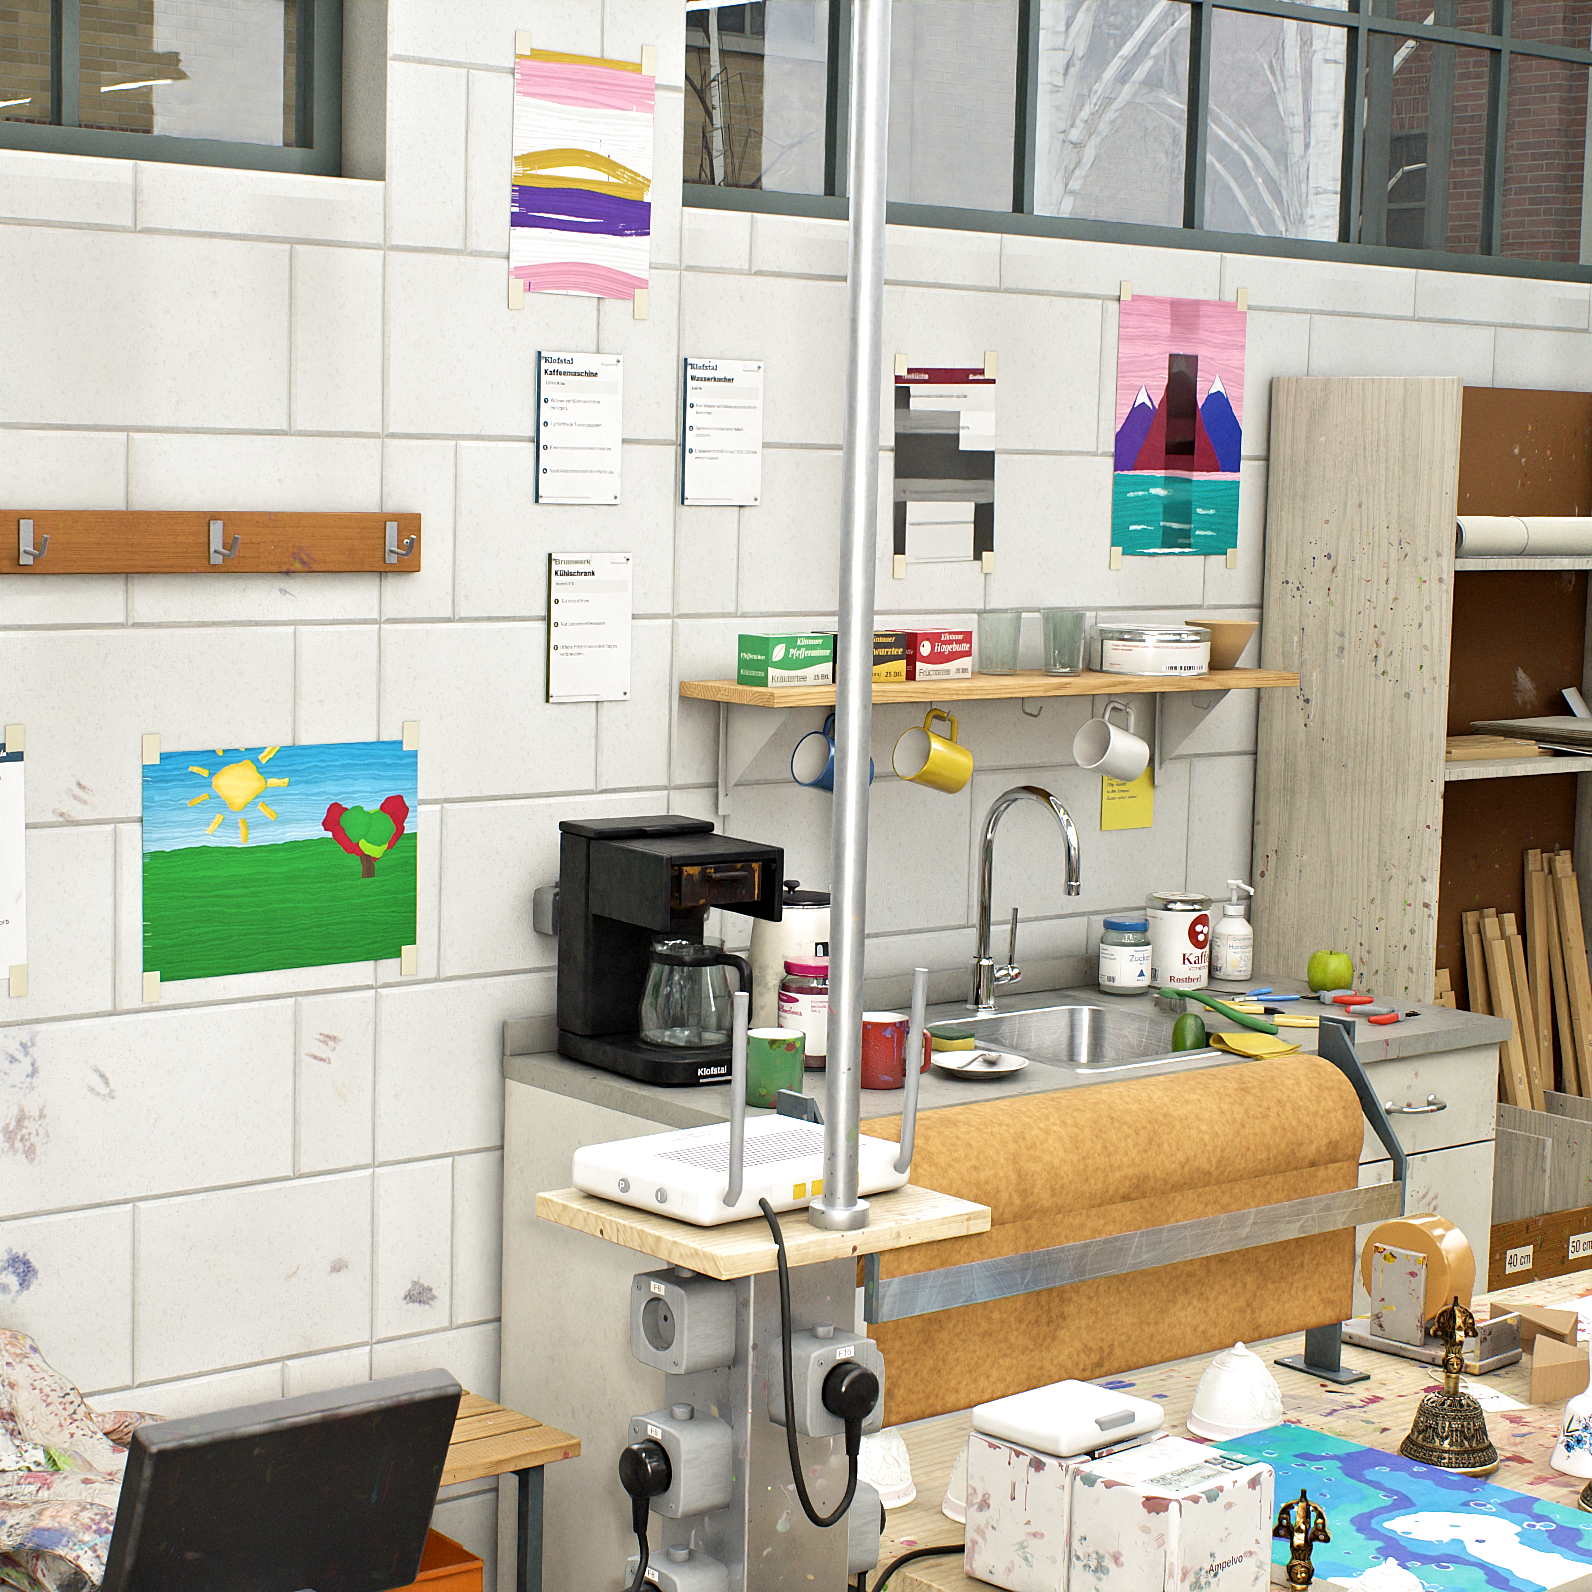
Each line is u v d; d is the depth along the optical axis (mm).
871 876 4978
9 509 3985
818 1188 2316
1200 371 5330
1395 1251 3203
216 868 4236
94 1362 4195
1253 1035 4733
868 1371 2278
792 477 4798
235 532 4185
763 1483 2310
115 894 4152
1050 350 5109
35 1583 3715
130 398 4091
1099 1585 2444
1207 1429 2923
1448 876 5844
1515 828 5956
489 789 4504
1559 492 5940
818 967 4467
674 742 4707
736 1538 2312
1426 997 5242
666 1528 2376
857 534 2220
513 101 4416
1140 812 5342
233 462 4195
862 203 2196
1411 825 5248
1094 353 5172
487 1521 4629
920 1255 2703
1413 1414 3013
